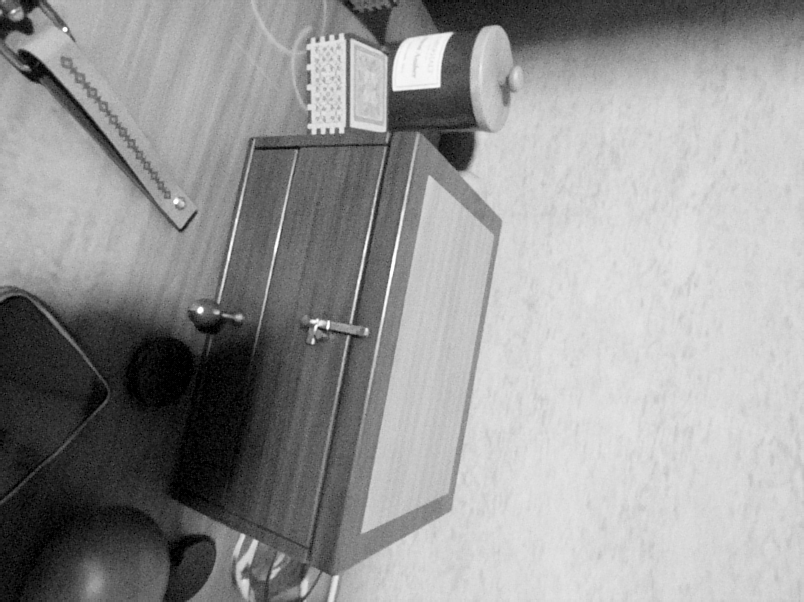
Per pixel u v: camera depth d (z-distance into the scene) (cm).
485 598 45.6
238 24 30.8
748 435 39.7
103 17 24.0
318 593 46.8
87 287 24.9
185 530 32.2
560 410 46.3
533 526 45.1
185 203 28.4
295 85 35.7
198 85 28.9
